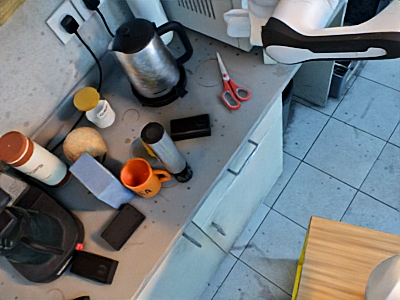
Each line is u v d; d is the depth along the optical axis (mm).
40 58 923
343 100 1870
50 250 768
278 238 1663
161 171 847
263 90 966
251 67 1006
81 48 1013
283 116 1689
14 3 572
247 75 998
